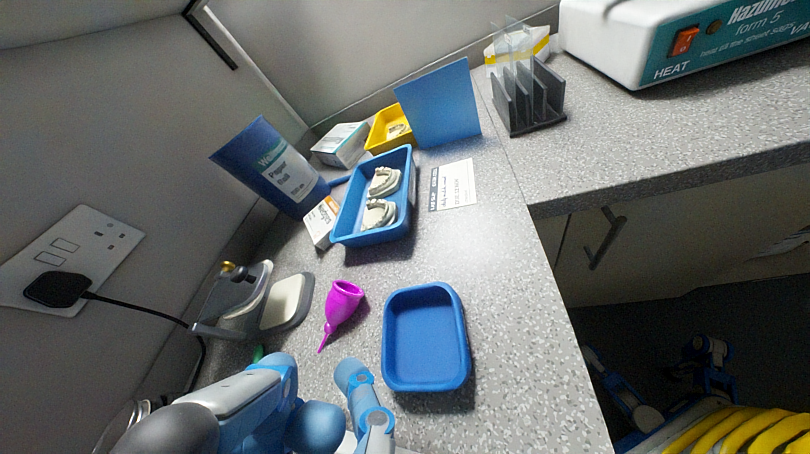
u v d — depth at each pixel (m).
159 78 0.369
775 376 0.514
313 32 0.521
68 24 0.246
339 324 0.260
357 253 0.323
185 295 0.351
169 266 0.339
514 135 0.325
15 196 0.210
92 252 0.257
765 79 0.201
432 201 0.318
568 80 0.355
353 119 0.703
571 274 0.498
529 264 0.206
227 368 0.296
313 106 0.683
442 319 0.206
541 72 0.319
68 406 0.212
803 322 0.542
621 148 0.234
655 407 0.595
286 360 0.091
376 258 0.300
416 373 0.186
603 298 0.644
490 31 0.506
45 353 0.207
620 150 0.234
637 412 0.465
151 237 0.325
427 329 0.206
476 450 0.143
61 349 0.218
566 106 0.317
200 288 0.366
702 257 0.408
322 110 0.693
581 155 0.253
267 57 0.569
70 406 0.213
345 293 0.234
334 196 0.467
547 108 0.322
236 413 0.050
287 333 0.287
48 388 0.203
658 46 0.218
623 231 0.344
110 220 0.279
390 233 0.282
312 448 0.081
